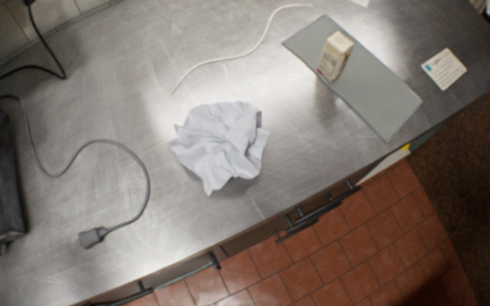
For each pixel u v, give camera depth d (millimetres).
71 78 641
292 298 1304
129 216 537
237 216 539
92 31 690
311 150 582
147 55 659
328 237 1400
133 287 851
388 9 721
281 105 614
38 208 538
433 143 1568
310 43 668
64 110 613
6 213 464
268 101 617
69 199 546
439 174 1504
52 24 670
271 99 619
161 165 571
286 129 596
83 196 548
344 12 709
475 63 671
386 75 642
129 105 615
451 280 1302
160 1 720
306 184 559
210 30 682
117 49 667
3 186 484
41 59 665
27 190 550
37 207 538
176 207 544
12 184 520
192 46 666
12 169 539
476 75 656
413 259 1351
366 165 572
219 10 705
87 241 495
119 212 539
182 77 633
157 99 619
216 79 635
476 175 1500
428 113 613
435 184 1485
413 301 1278
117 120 603
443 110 616
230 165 555
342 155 578
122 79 637
